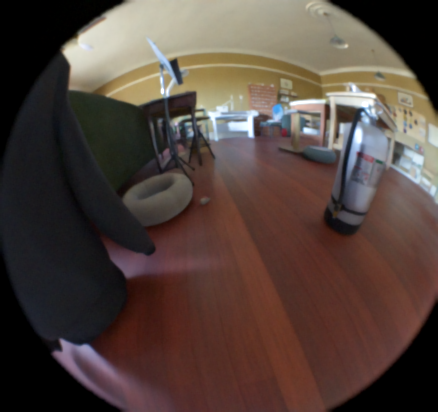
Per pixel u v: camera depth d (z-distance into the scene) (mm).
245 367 123
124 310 219
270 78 2764
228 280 318
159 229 512
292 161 1162
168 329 201
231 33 1200
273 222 489
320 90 3002
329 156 1037
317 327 165
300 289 262
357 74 1126
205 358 146
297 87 2973
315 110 1252
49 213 72
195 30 960
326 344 118
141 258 386
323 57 1389
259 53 2129
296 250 367
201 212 588
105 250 220
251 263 355
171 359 133
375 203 480
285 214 520
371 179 229
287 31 812
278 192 675
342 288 222
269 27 818
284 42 1317
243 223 503
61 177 104
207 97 2940
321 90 2999
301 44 1179
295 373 83
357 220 315
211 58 2160
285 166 1035
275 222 487
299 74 2635
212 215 563
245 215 542
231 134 3722
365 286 190
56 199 88
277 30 870
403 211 341
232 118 3196
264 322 212
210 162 1302
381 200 491
